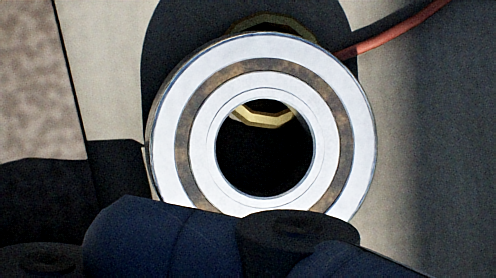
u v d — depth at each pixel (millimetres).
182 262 173
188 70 268
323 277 163
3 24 275
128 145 283
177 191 270
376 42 289
